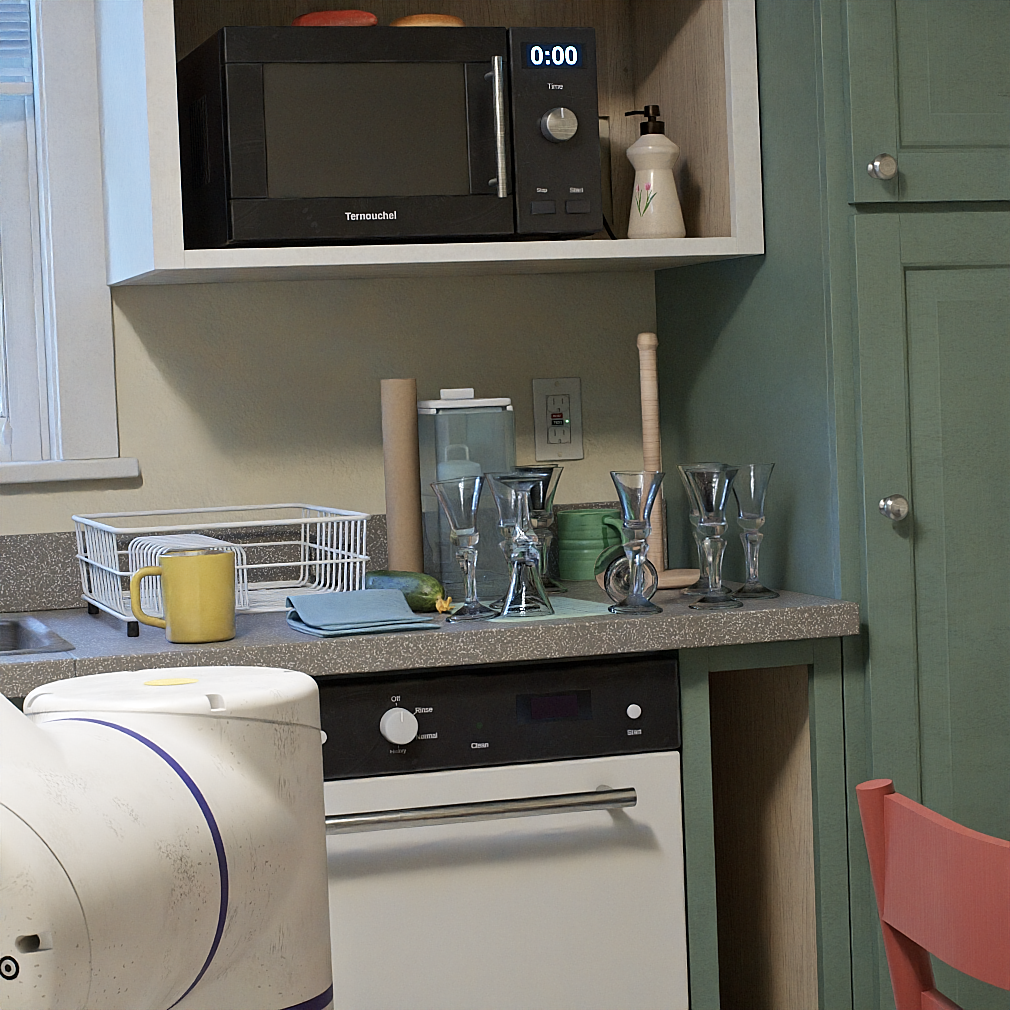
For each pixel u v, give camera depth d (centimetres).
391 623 276.2
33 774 111.9
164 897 114.9
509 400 312.9
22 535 319.5
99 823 112.2
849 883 294.3
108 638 280.5
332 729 273.1
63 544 321.0
